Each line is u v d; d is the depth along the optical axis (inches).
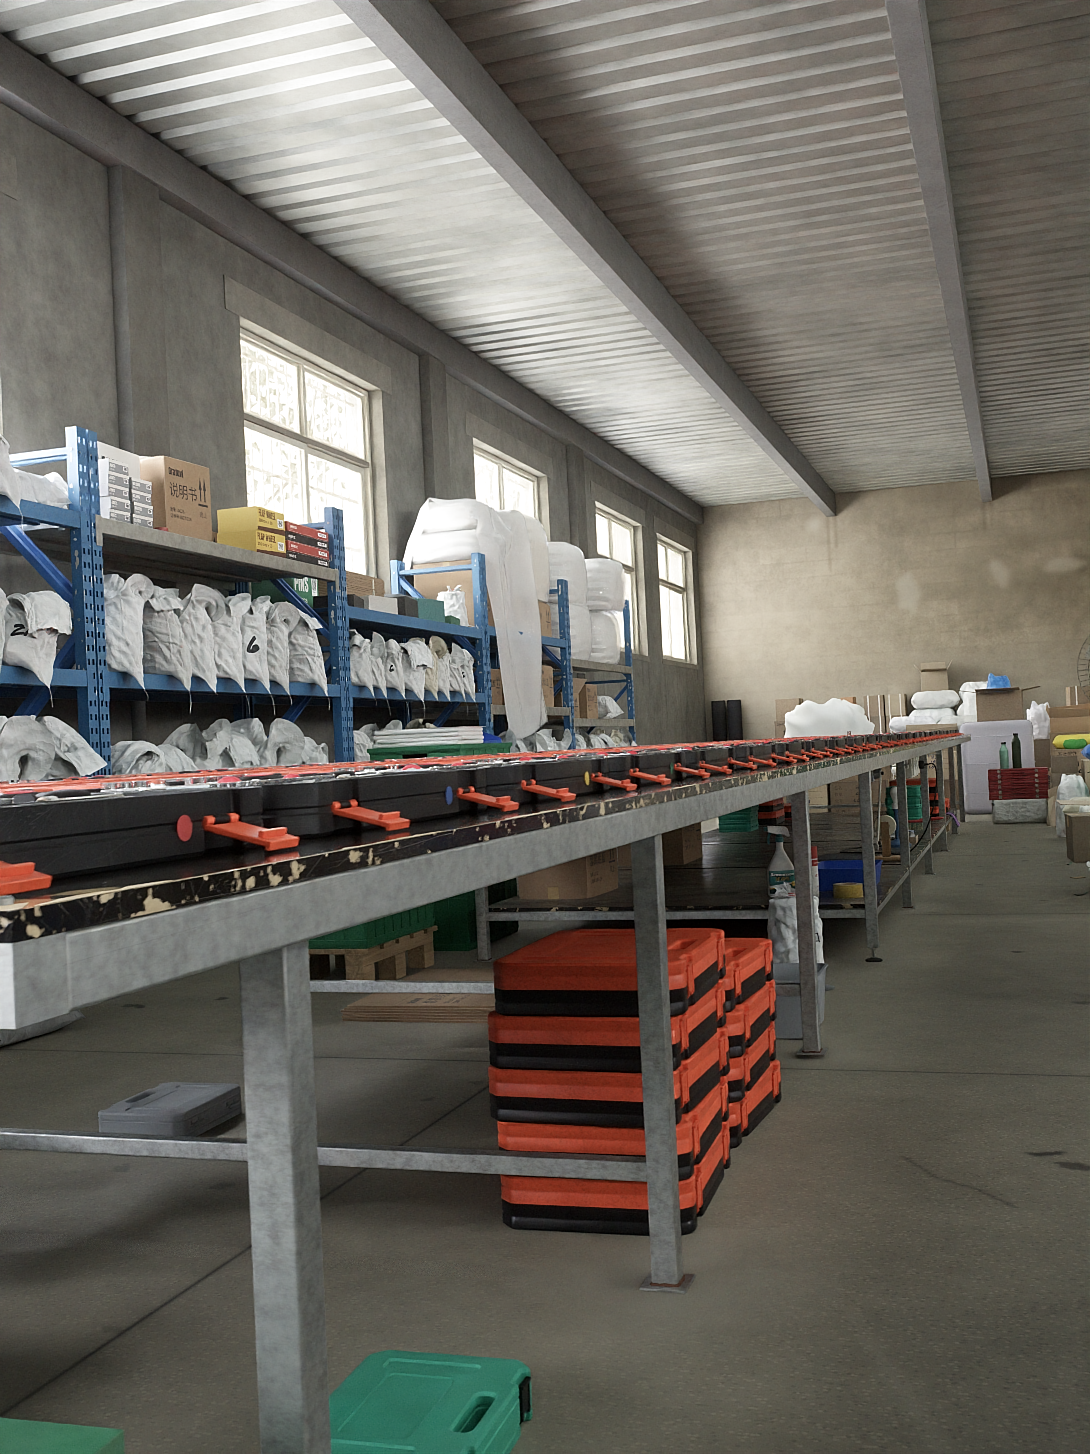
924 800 317.90
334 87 253.61
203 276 291.71
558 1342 77.78
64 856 33.61
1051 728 539.66
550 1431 67.71
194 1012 186.64
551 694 411.71
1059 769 463.36
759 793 100.48
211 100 258.07
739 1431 66.82
